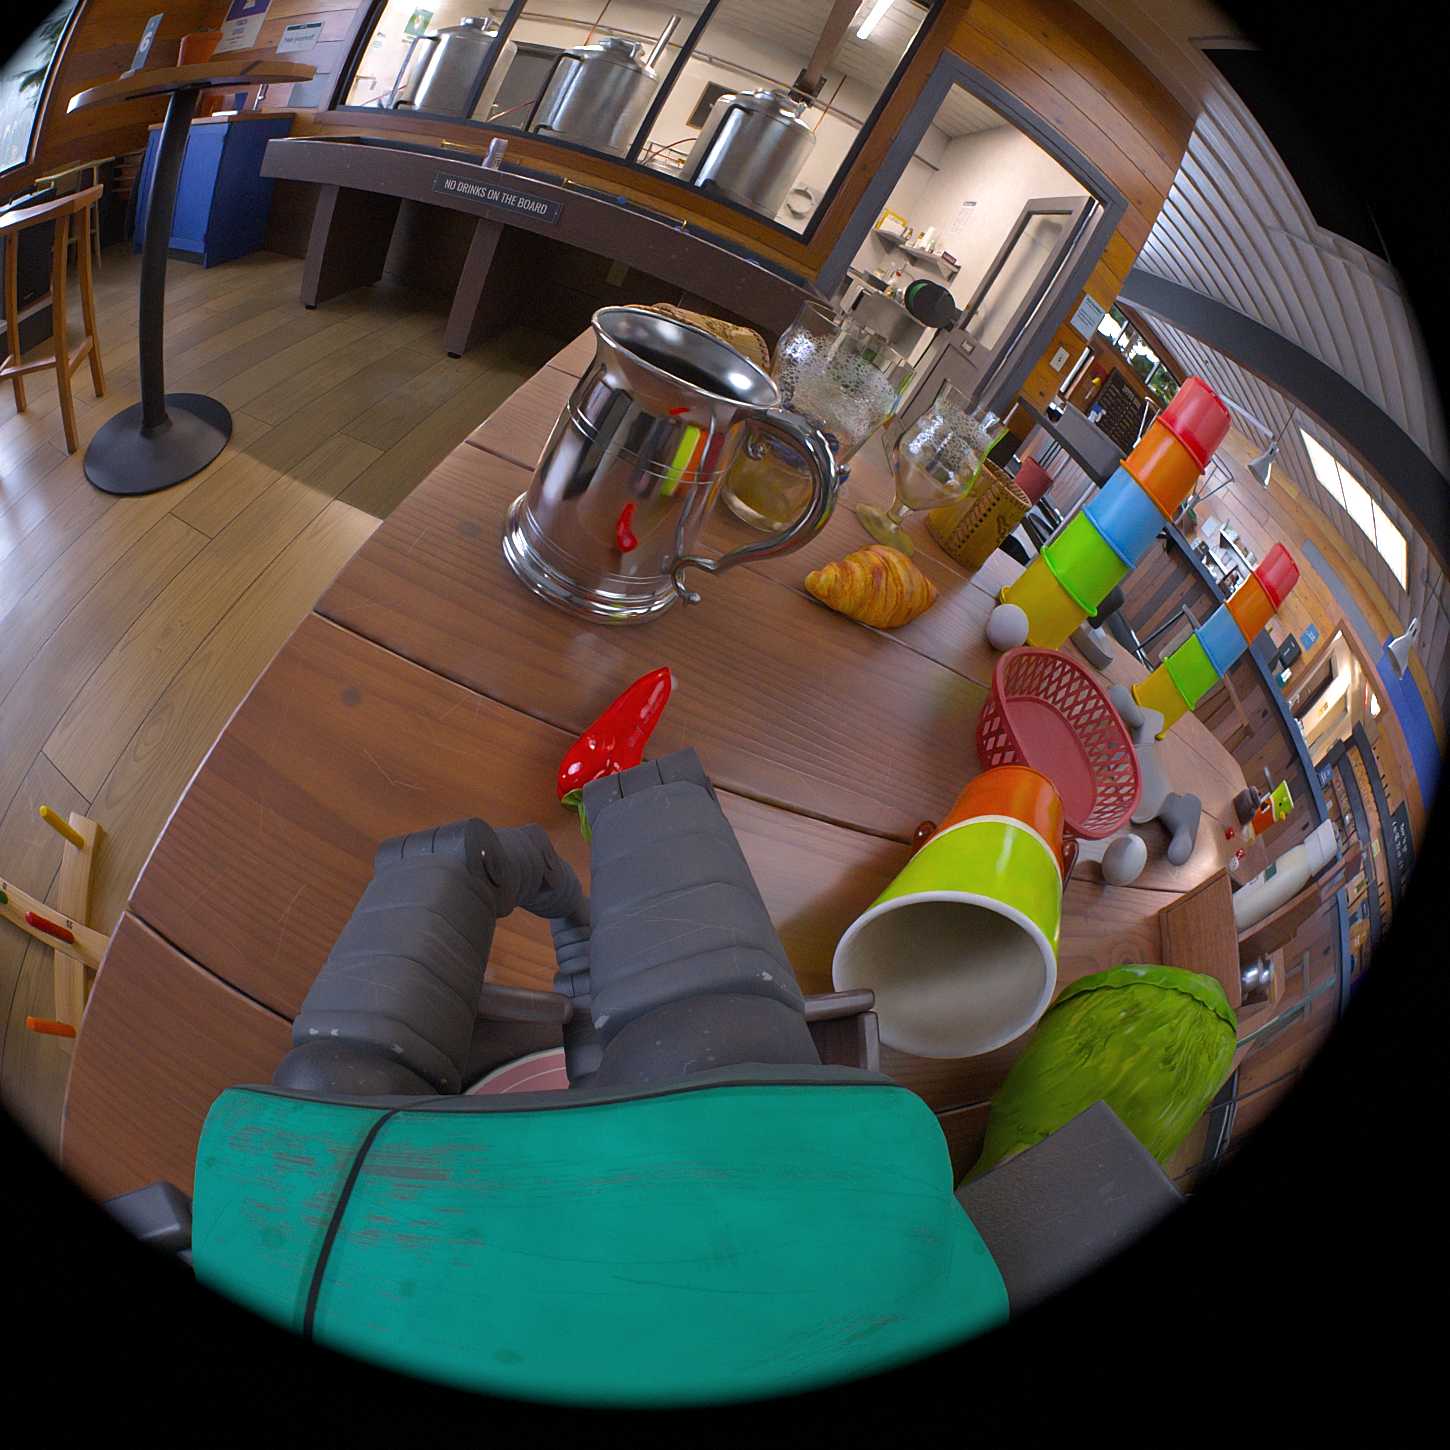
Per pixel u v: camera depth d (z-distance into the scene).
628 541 0.245
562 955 0.121
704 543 0.354
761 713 0.271
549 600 0.266
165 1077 0.060
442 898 0.063
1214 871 0.361
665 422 0.213
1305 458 2.151
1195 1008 0.073
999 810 0.185
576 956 0.120
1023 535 3.763
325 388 1.561
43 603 0.666
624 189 1.980
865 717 0.299
